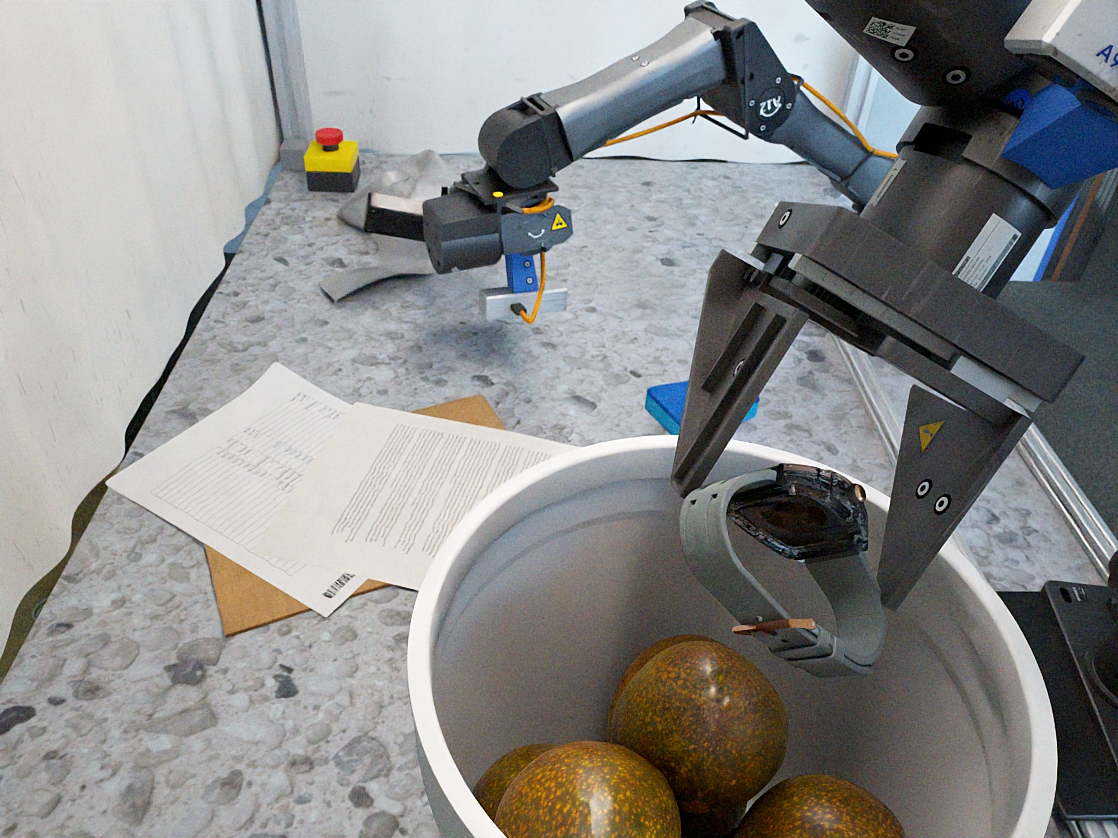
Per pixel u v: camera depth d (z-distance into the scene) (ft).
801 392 3.131
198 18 3.371
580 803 1.034
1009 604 2.289
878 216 0.996
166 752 1.971
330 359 3.181
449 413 2.941
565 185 4.440
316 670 2.154
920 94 0.920
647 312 3.516
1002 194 0.931
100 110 2.599
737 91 2.750
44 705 2.051
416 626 1.146
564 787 1.056
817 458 2.851
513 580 1.500
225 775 1.934
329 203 4.178
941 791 1.331
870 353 1.109
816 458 2.851
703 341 1.081
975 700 1.260
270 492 2.614
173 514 2.531
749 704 1.205
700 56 2.660
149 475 2.663
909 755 1.431
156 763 1.950
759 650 1.691
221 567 2.381
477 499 2.623
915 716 1.416
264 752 1.980
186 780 1.922
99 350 2.646
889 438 2.863
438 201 2.753
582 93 2.639
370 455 2.757
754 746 1.185
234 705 2.070
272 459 2.728
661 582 1.667
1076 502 2.635
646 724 1.231
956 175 0.942
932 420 1.102
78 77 2.467
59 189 2.407
